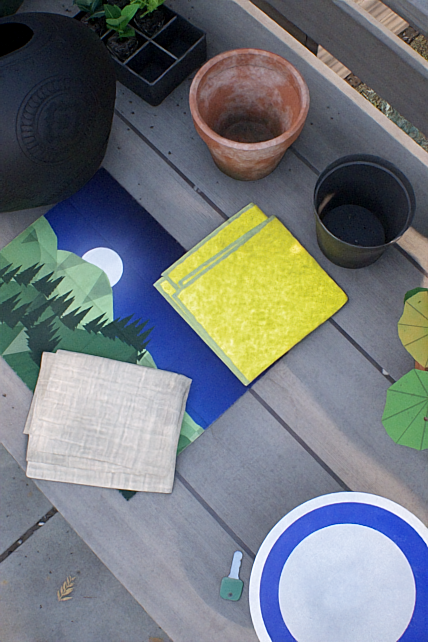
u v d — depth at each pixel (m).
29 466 0.833
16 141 0.732
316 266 0.893
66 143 0.761
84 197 0.928
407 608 0.749
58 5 1.015
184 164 0.941
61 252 0.907
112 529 0.815
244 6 1.011
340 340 0.875
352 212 0.917
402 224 0.842
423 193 0.928
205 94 0.868
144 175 0.937
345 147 0.947
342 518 0.767
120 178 0.936
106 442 0.833
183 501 0.824
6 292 0.893
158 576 0.801
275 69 0.867
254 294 0.884
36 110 0.729
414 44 2.005
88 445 0.831
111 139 0.952
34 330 0.879
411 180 0.933
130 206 0.923
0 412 0.853
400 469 0.832
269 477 0.831
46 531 1.648
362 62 0.875
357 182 0.879
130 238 0.911
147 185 0.933
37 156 0.750
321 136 0.951
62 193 0.840
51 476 0.830
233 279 0.889
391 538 0.764
